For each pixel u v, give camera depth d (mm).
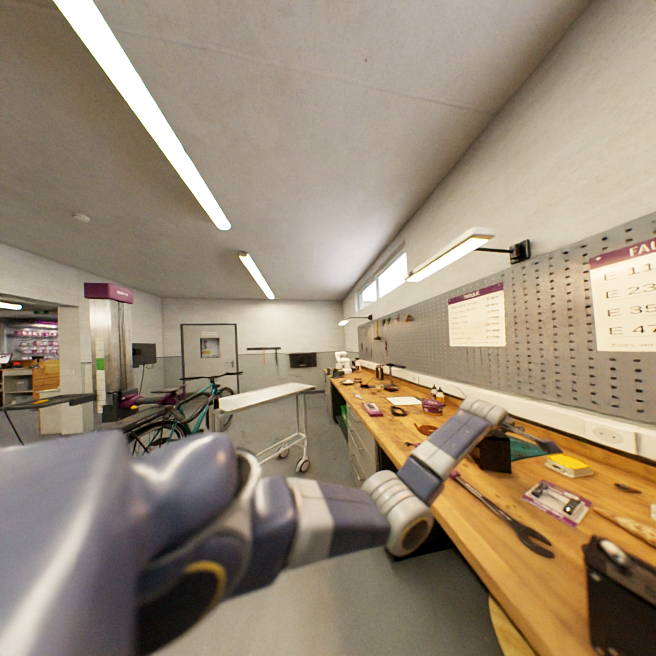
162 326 3344
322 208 1286
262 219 1380
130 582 85
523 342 710
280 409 2860
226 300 3535
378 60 623
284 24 549
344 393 1375
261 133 826
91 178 1019
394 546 232
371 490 291
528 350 695
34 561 62
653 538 311
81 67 621
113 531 84
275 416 2576
